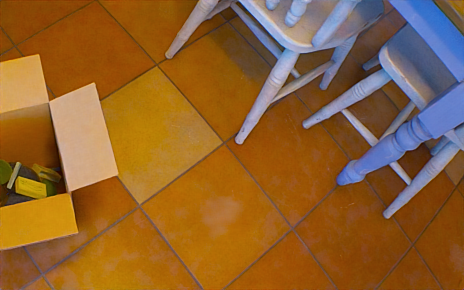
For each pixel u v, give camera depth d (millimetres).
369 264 1192
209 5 1143
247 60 1418
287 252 1212
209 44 1437
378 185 1274
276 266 1199
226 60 1417
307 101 1370
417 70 901
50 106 913
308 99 1372
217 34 1451
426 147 1317
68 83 1388
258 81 1392
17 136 1037
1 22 1469
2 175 1084
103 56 1420
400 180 1278
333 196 1264
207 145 1319
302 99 1372
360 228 1229
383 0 1531
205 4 1144
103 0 1496
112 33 1450
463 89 690
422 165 1295
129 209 1258
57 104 902
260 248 1217
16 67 902
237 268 1200
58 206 831
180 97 1371
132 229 1240
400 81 907
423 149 1314
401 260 1192
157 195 1270
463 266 1175
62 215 813
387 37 1467
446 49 690
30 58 903
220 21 1470
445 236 1212
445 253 1193
